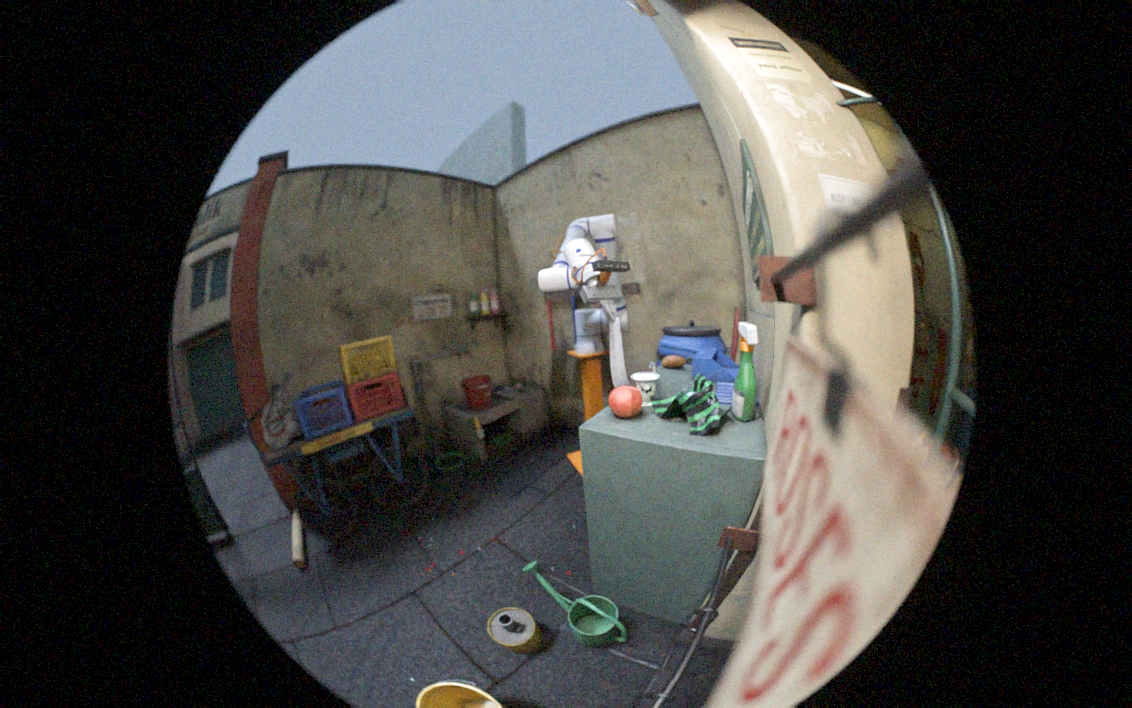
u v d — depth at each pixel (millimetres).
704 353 862
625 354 1919
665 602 546
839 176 117
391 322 1704
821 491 61
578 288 911
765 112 141
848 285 166
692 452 425
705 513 426
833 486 52
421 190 1677
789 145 148
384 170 1309
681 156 1236
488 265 2463
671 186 1363
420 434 1963
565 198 1872
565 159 1754
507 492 1544
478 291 2402
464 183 2029
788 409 149
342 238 1208
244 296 547
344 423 1001
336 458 999
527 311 2433
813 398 96
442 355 2100
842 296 177
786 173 173
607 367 1967
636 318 1796
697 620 397
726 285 1358
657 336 1733
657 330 1722
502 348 2724
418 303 1881
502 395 2380
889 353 134
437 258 1977
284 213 674
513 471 1797
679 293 1562
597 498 601
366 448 1527
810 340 220
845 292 172
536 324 2400
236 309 493
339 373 1353
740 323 498
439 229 1934
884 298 127
